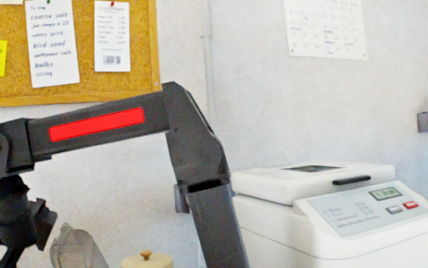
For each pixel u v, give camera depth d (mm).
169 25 875
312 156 1040
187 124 427
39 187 767
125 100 449
